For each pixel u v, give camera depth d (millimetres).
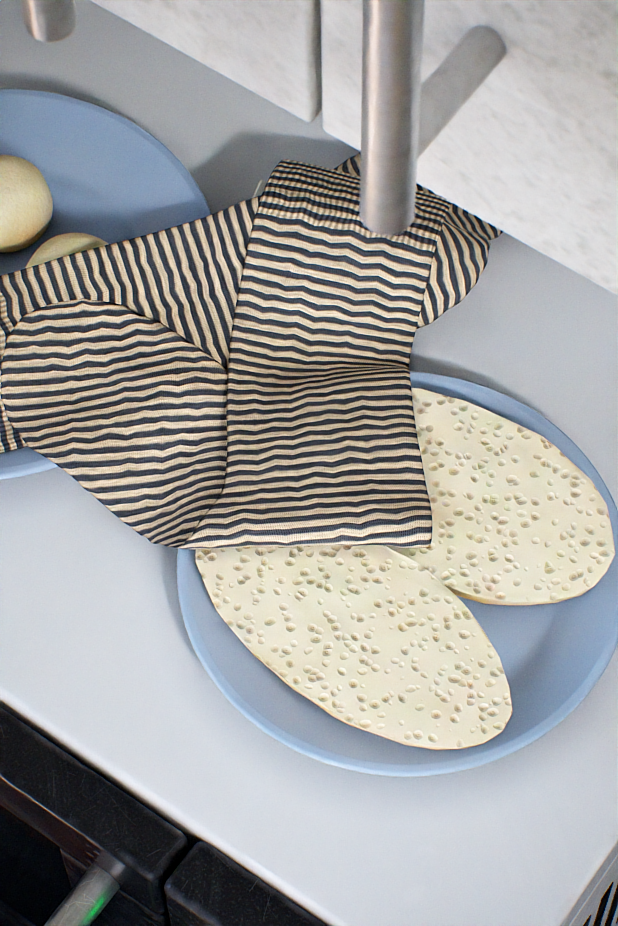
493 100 508
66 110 963
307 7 526
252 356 902
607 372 918
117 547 882
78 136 962
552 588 843
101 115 960
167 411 885
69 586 874
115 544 883
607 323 930
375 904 811
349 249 897
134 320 903
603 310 933
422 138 477
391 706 819
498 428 874
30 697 852
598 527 852
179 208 940
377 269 896
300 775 835
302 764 837
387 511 846
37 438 883
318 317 906
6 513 890
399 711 818
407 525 843
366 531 842
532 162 516
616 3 457
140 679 855
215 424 888
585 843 821
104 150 958
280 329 908
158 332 902
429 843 821
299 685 824
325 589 842
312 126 981
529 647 852
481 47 486
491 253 948
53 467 878
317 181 911
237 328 905
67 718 847
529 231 538
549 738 841
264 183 915
